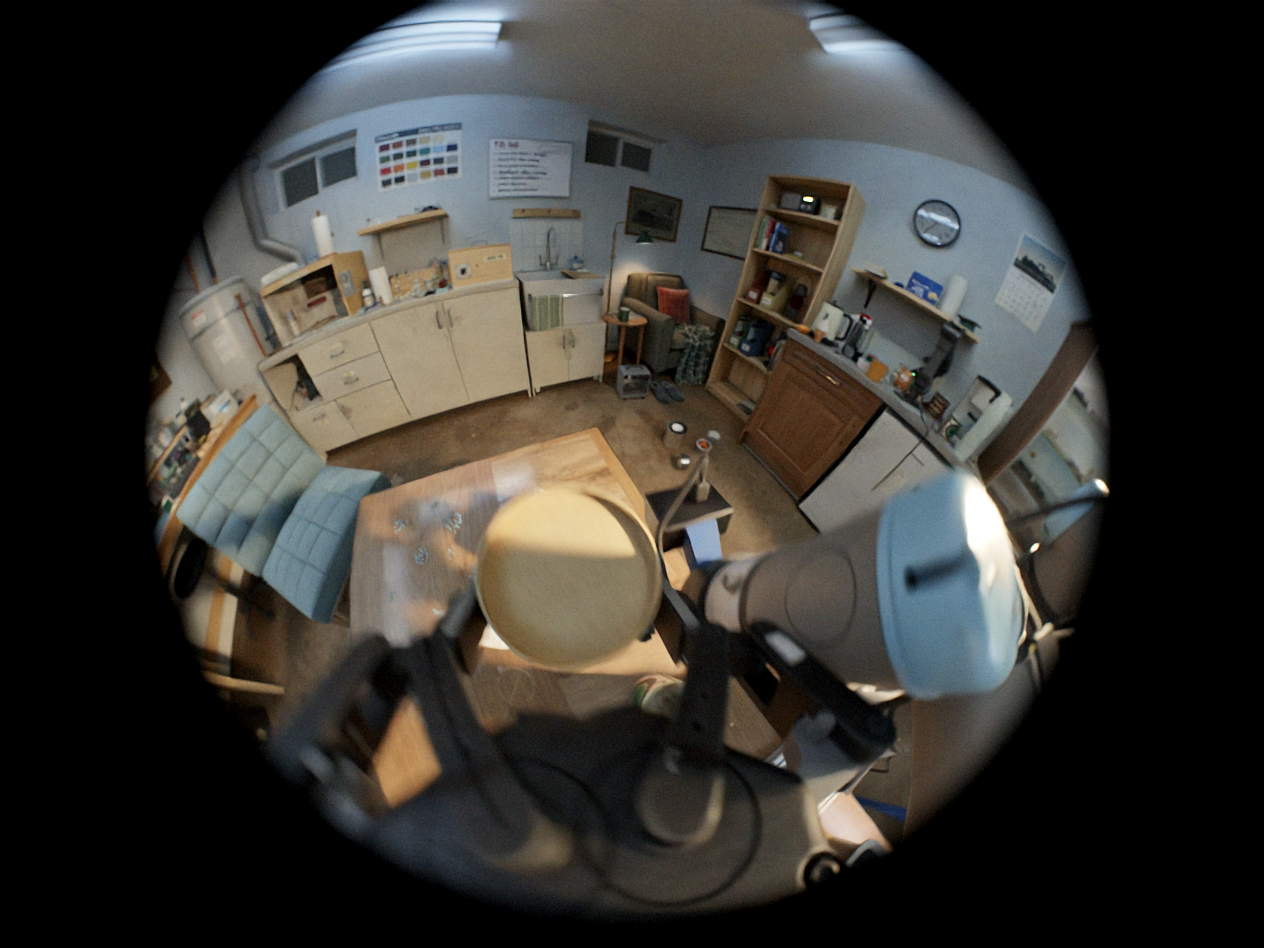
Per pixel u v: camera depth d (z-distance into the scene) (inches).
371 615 8.92
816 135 24.75
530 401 72.23
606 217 63.29
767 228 45.80
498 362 60.08
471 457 54.47
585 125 37.82
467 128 26.45
